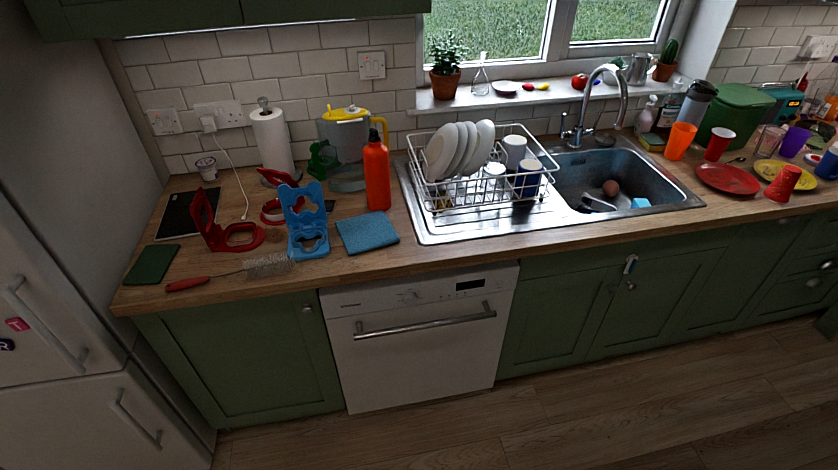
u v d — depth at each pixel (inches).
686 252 54.39
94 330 38.11
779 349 75.47
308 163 57.48
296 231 45.76
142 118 51.71
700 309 65.15
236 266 43.32
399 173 56.61
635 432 64.53
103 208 42.23
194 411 56.95
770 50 62.96
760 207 50.39
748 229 53.99
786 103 64.11
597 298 57.03
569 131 60.58
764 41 61.73
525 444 63.53
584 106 57.97
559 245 45.99
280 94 53.22
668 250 53.29
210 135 54.72
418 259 43.90
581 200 62.10
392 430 65.49
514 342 59.99
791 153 59.15
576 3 60.87
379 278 43.71
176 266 43.38
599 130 66.44
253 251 45.09
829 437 62.63
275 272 42.61
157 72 48.50
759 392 69.03
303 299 45.74
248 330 47.71
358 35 50.48
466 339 56.04
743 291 65.04
